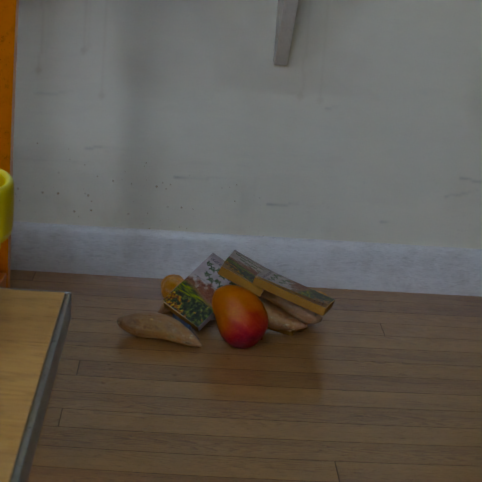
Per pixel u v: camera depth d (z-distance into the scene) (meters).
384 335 2.965
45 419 2.379
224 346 2.824
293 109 3.164
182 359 2.731
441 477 2.261
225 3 3.086
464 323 3.085
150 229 3.235
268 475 2.226
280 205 3.231
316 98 3.159
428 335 2.985
